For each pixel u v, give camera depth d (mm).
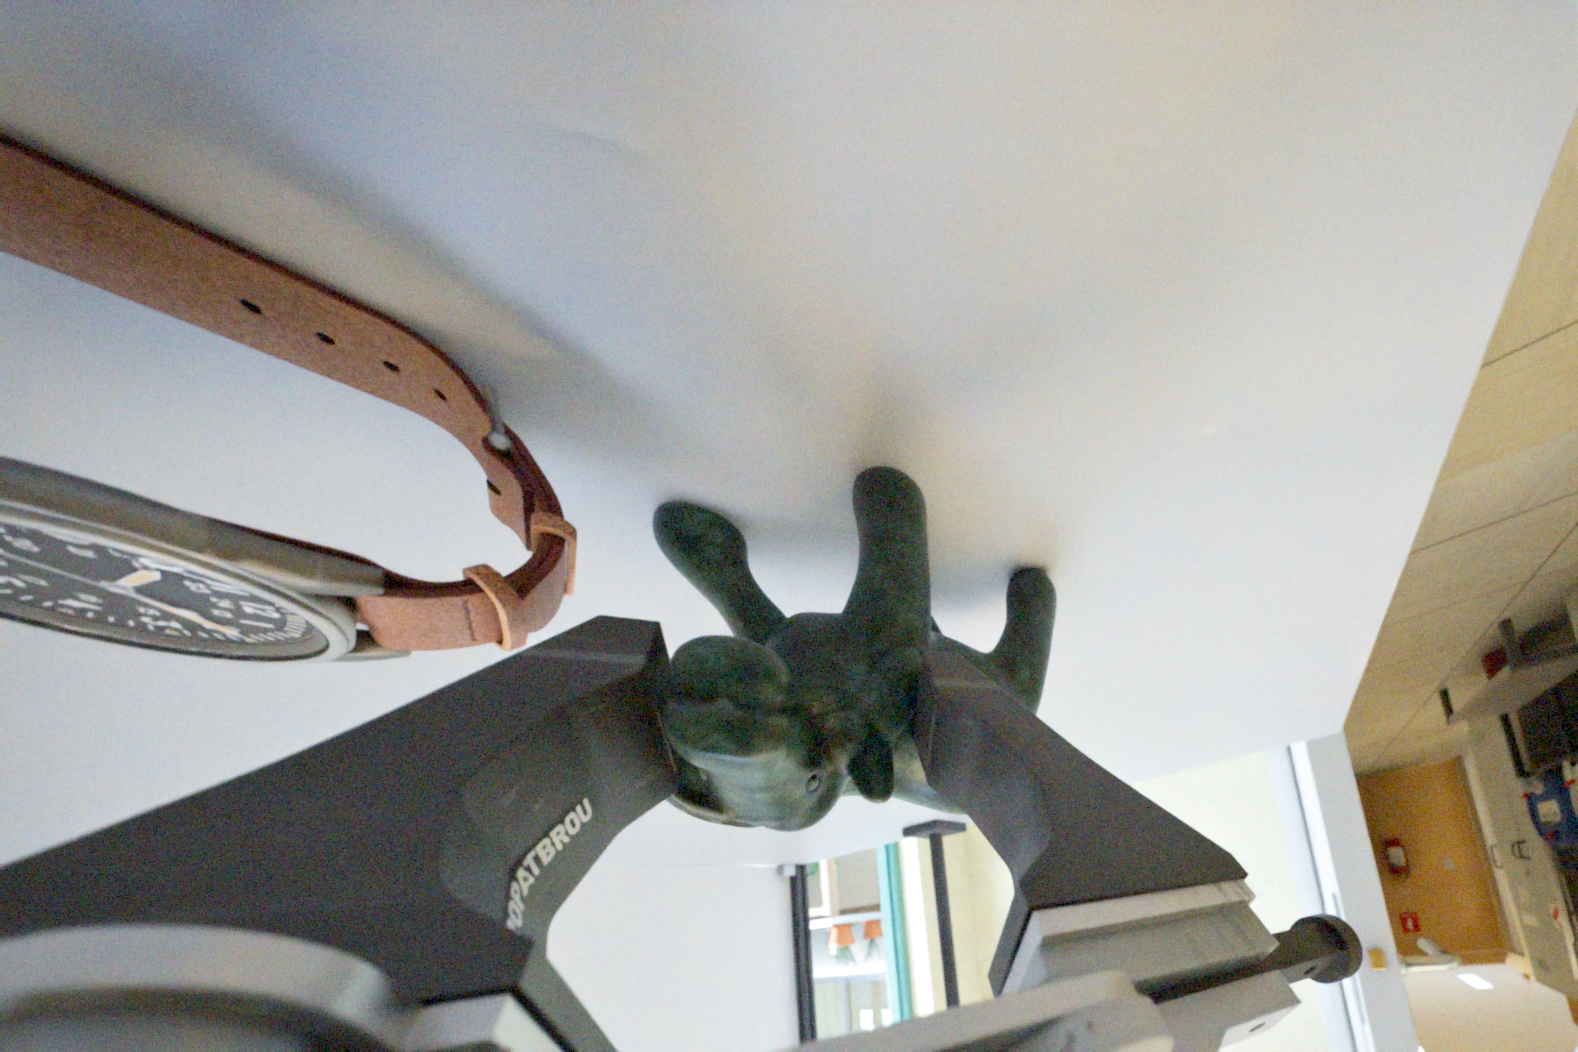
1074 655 238
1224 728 391
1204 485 147
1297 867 1268
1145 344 106
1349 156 82
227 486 108
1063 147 77
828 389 106
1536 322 849
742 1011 676
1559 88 78
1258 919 78
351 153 68
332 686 181
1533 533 1448
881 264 87
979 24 65
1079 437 126
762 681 82
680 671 78
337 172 69
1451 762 5044
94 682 161
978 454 126
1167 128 76
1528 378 951
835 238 83
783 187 77
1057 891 67
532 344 91
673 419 108
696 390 103
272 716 194
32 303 77
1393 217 91
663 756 87
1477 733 3401
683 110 68
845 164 75
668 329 92
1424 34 71
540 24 61
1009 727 96
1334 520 170
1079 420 121
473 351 91
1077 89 72
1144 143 78
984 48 67
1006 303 96
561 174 72
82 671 156
